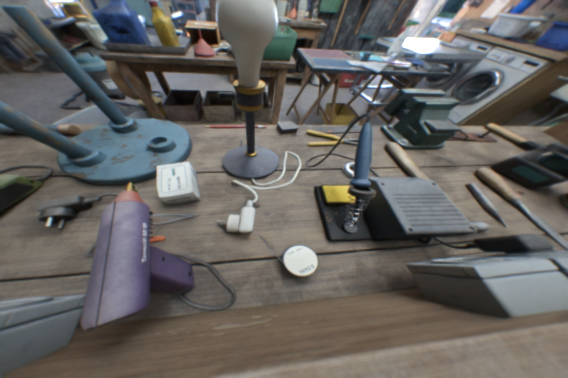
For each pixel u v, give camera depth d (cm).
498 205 37.2
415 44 187.2
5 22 228.9
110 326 19.6
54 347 14.4
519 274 15.2
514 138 53.0
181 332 16.1
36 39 24.8
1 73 228.0
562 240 32.0
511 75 174.2
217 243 28.0
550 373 9.6
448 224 24.3
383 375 9.1
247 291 24.0
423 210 25.6
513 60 172.1
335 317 16.7
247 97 22.5
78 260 25.1
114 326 19.5
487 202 35.8
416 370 9.3
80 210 30.0
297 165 40.9
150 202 32.0
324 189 33.4
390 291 24.8
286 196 34.9
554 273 15.3
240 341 13.4
